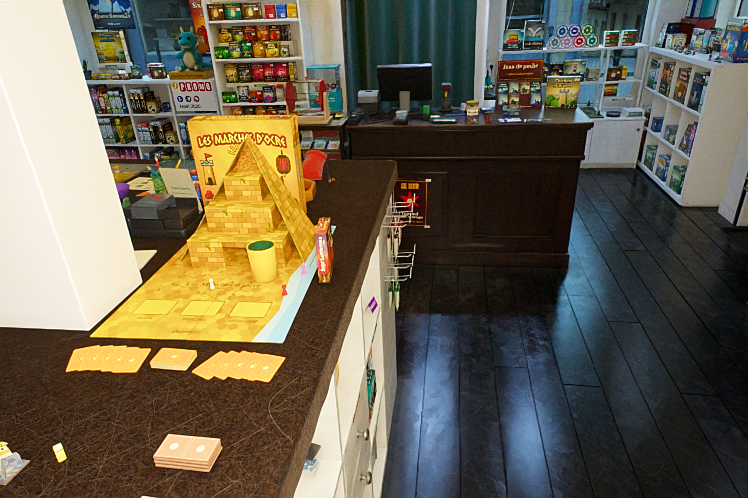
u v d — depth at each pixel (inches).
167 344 39.39
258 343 38.96
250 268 49.86
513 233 139.01
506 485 80.12
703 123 162.45
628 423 90.10
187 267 50.63
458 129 126.12
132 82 210.45
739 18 153.66
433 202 138.14
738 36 153.40
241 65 178.07
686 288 128.66
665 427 89.05
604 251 148.27
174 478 28.29
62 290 40.30
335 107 174.14
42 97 36.66
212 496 27.14
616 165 214.77
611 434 88.06
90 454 30.12
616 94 217.28
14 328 42.41
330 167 79.10
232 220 50.34
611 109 219.77
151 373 36.38
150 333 40.68
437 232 142.06
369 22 167.85
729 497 77.01
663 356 105.79
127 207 59.89
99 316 42.92
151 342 39.72
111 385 35.45
